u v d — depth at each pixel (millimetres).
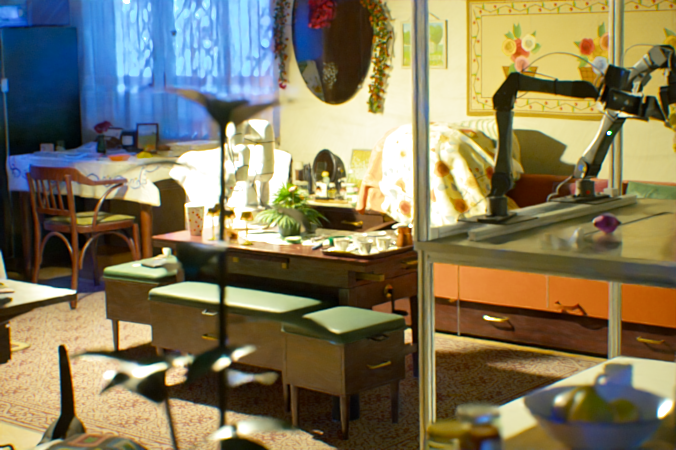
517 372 5741
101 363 6049
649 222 4309
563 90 4077
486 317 6287
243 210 6079
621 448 2214
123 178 7364
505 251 3827
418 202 4013
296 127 7824
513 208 6540
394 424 5008
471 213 6280
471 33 6952
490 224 4290
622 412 2279
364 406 5261
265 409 5246
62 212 7287
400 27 7230
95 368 5958
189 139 8392
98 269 8137
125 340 6508
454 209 6265
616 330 5044
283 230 5802
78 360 6115
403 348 4986
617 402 2299
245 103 2333
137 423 5085
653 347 5783
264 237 5800
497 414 2121
